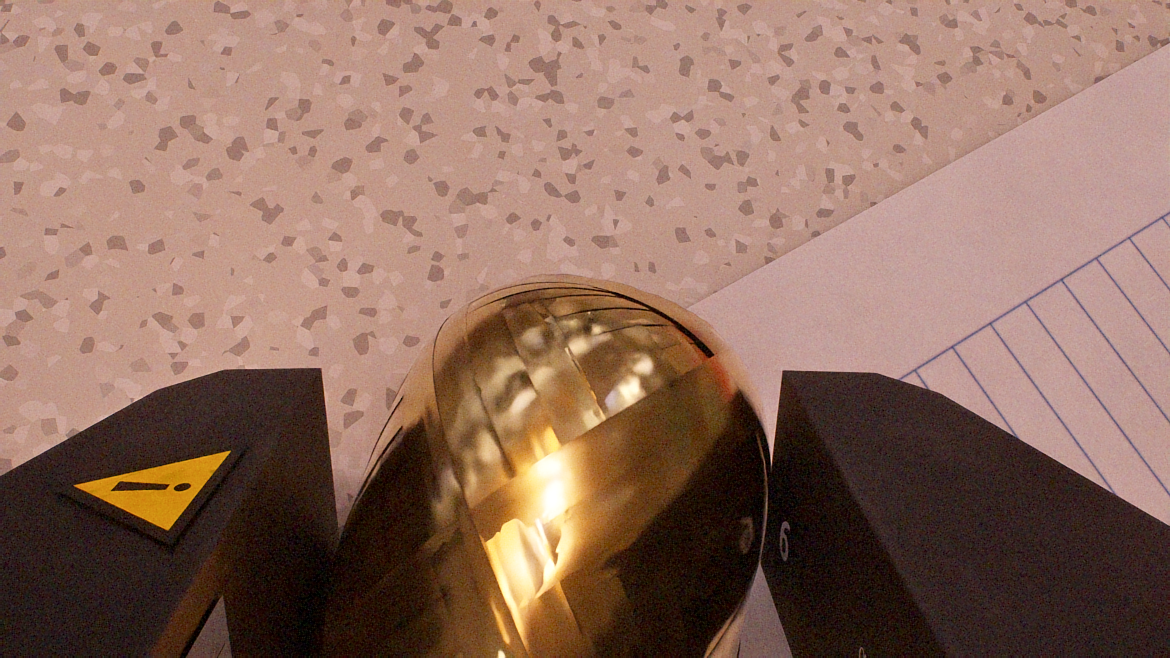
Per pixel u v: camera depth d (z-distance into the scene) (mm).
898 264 142
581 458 80
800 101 150
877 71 154
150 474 72
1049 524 68
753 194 143
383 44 143
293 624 83
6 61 134
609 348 85
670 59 149
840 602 75
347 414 125
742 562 88
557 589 76
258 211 132
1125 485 135
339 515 120
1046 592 61
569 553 77
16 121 131
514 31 147
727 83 149
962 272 143
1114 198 151
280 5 143
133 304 125
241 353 125
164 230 129
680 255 139
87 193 129
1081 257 146
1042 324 142
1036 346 140
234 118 136
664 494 81
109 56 136
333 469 122
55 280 125
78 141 132
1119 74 159
